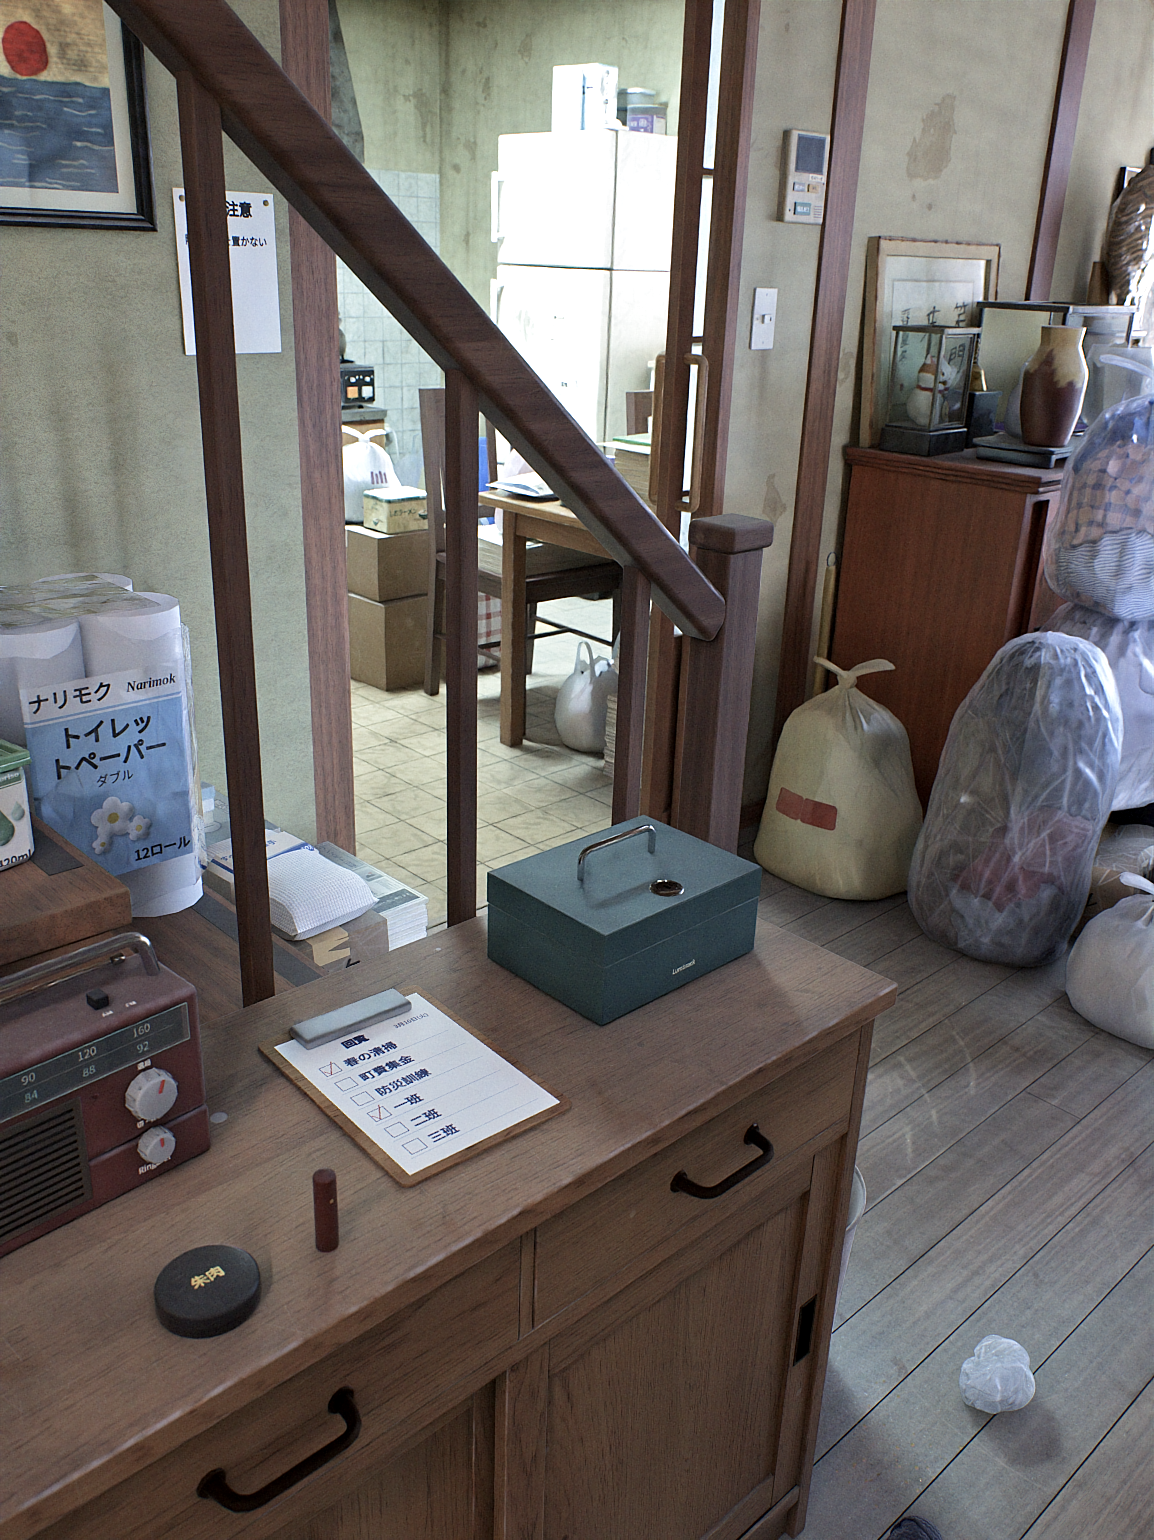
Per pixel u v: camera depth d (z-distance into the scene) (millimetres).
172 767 1372
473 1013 1094
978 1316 1720
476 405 1113
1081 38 3162
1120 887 2610
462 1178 900
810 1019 1104
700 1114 996
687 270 2584
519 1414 977
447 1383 893
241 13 1702
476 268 6167
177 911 1431
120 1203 865
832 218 2725
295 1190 883
